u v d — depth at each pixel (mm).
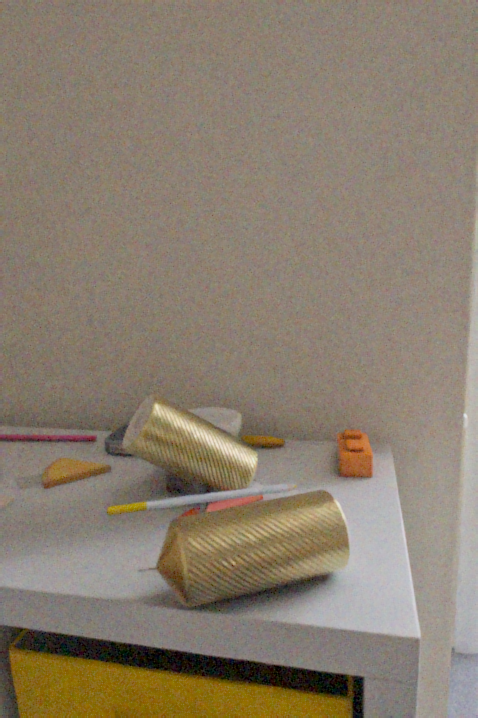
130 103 746
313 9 672
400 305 717
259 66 699
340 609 393
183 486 616
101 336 825
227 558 381
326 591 414
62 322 835
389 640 365
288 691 430
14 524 536
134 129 752
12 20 761
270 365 773
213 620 394
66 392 857
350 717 425
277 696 433
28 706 494
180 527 391
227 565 380
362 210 705
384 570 440
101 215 787
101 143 766
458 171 670
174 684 453
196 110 728
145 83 736
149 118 744
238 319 771
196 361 797
